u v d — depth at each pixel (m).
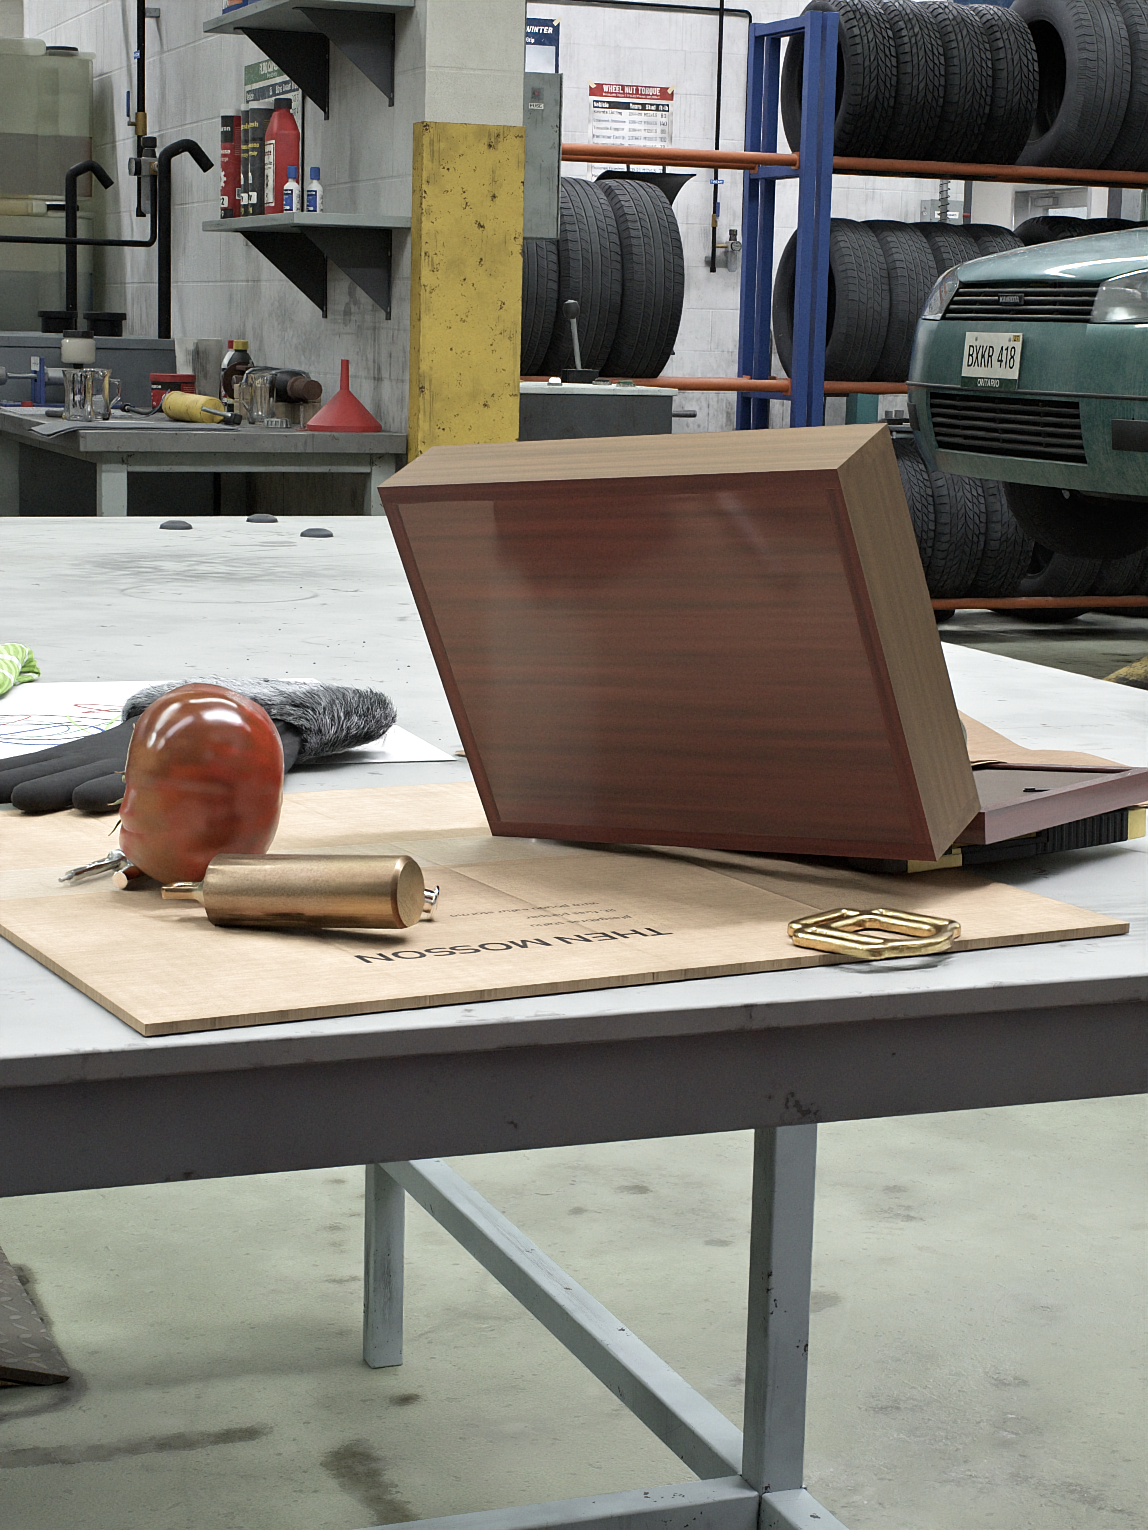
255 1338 3.055
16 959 0.881
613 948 0.899
